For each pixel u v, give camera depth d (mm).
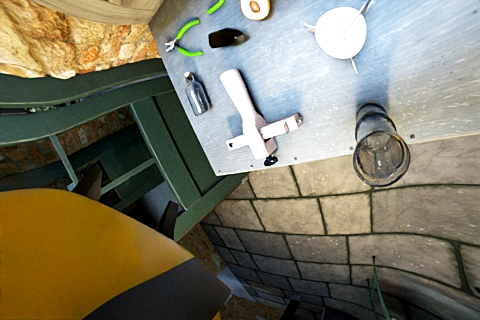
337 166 1160
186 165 956
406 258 1065
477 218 776
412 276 1103
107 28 426
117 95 710
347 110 261
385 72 197
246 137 351
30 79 449
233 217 2131
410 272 1102
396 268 1154
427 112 187
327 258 1574
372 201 1086
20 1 314
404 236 1009
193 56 383
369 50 197
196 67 393
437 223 865
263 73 316
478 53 157
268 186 1602
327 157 318
